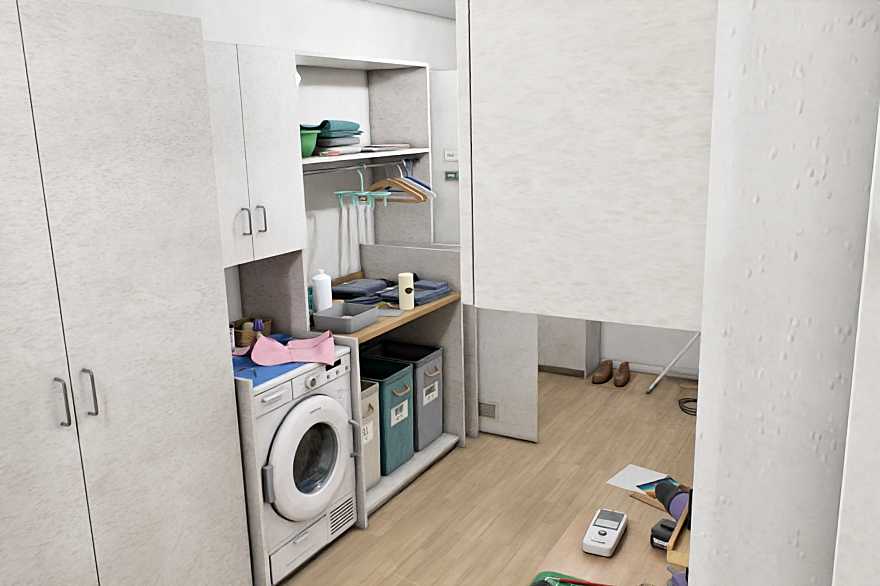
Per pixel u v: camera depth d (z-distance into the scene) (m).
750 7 0.496
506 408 4.221
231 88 2.747
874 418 0.463
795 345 0.524
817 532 0.543
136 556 2.310
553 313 0.807
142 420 2.286
